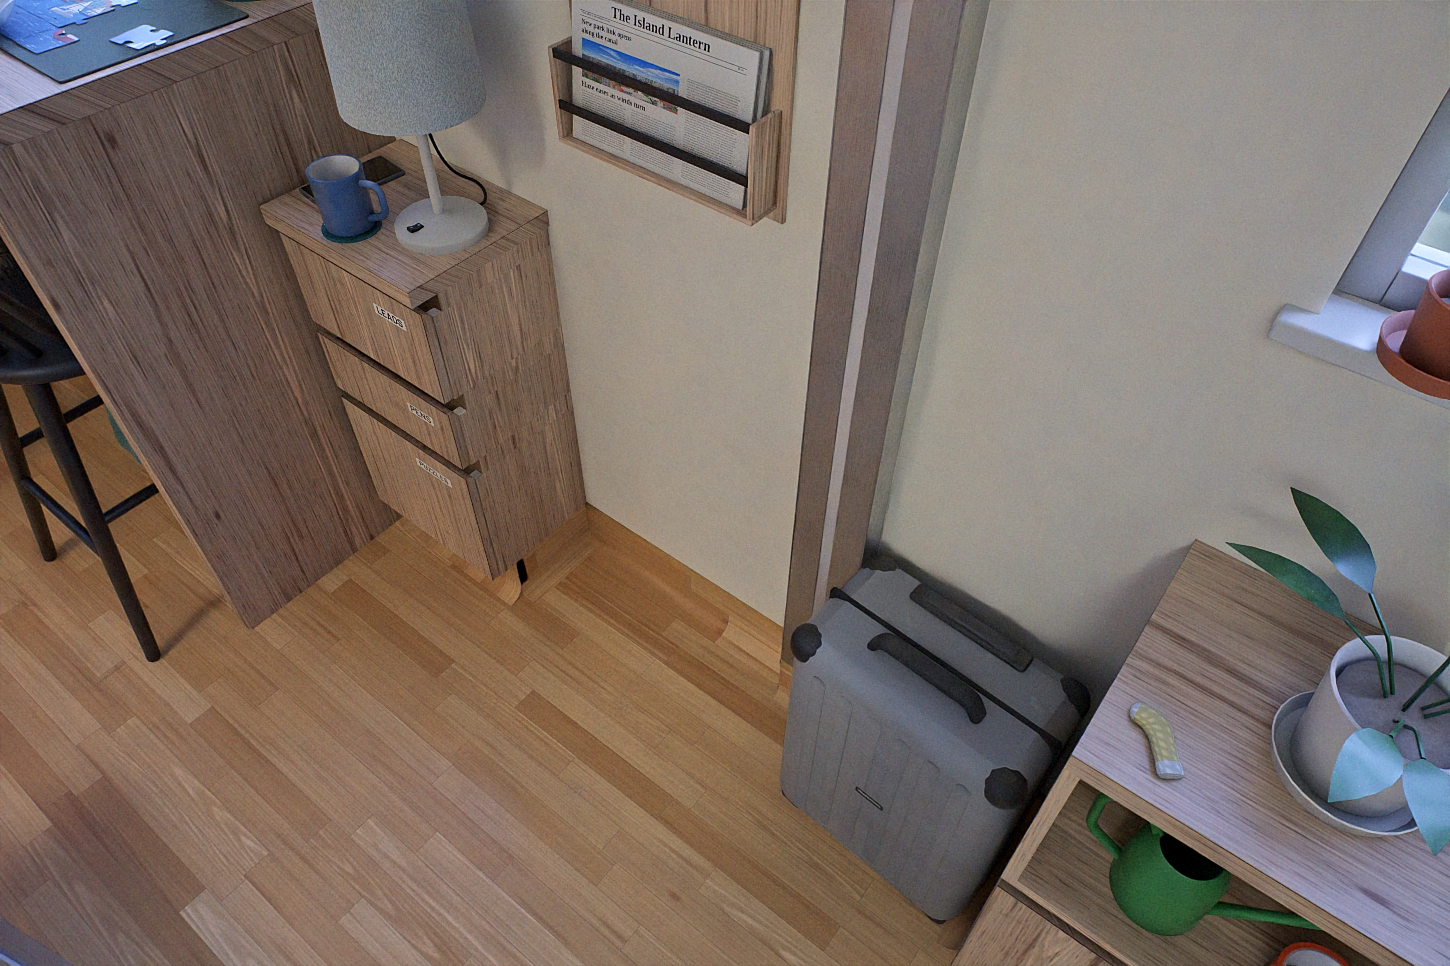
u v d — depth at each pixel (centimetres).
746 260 133.0
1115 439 112.4
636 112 123.5
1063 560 128.9
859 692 130.9
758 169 115.1
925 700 128.7
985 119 99.2
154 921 158.2
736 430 157.6
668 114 120.5
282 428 179.1
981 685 130.5
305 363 176.5
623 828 170.2
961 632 135.9
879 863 156.1
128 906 159.7
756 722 184.7
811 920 160.4
